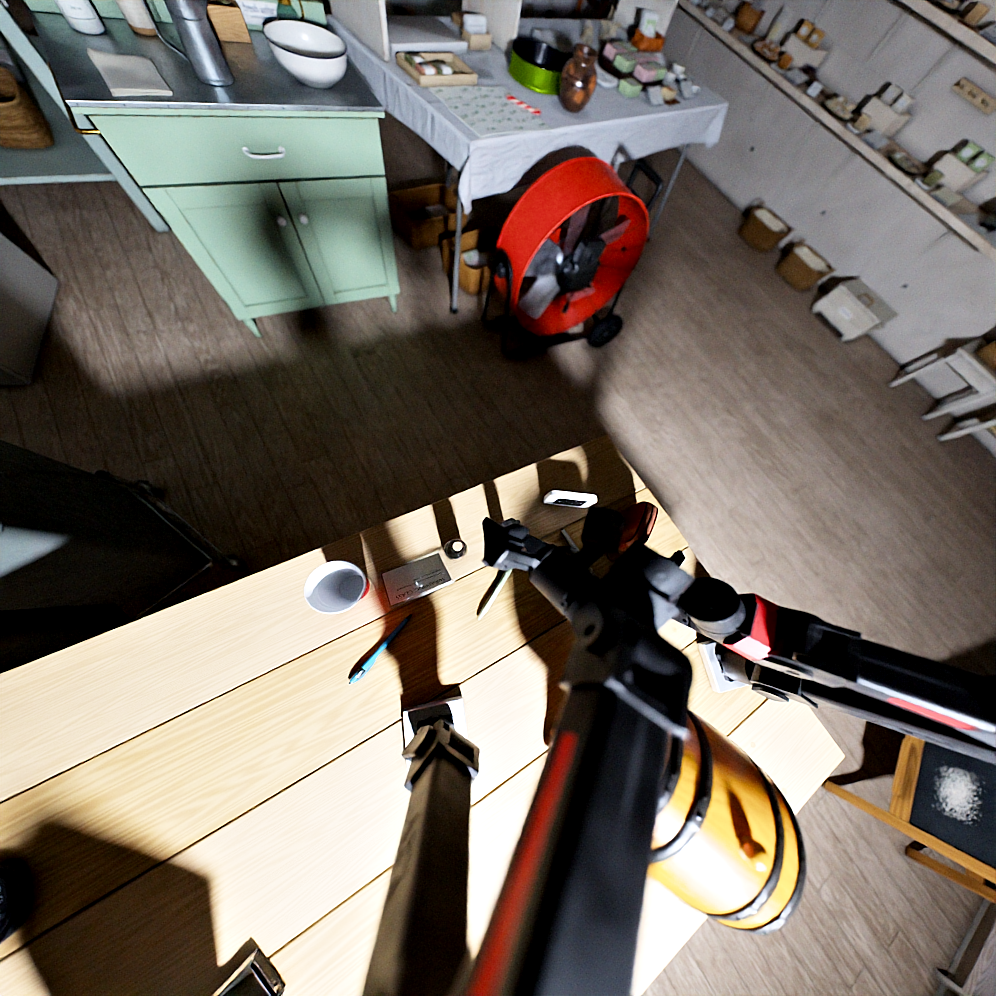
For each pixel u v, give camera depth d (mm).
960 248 2016
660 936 451
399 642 516
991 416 2175
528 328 1608
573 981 115
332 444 1371
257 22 960
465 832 267
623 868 140
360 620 516
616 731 173
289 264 1245
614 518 330
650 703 186
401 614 531
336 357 1523
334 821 428
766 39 2100
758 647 349
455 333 1714
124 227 1549
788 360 2193
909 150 2013
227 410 1335
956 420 2329
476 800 465
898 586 1691
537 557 358
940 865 1149
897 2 1839
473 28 1302
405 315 1691
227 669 462
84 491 788
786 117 2367
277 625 492
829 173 2316
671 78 1624
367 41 1170
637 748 172
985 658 1636
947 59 1793
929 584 1737
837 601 1585
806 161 2380
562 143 1305
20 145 1318
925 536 1858
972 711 268
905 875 1213
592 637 222
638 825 151
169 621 469
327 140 981
